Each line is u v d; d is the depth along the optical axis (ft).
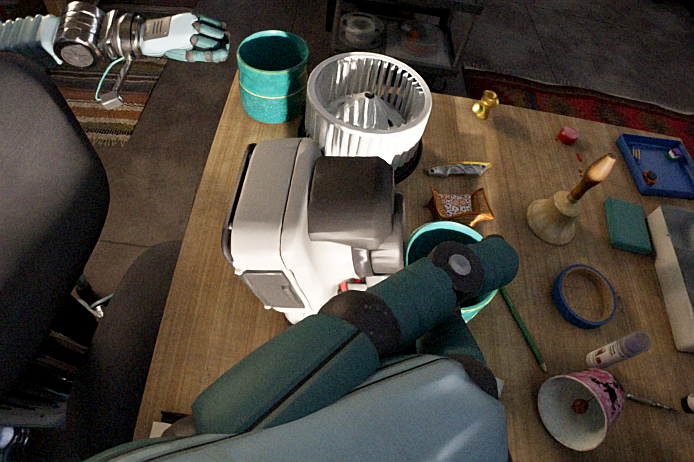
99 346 2.340
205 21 1.738
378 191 0.885
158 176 4.904
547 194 2.130
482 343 1.668
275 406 0.198
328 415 0.199
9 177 1.478
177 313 1.606
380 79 1.987
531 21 7.795
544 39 7.486
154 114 5.428
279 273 0.897
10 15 5.673
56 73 5.684
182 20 1.696
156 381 1.460
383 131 1.608
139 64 5.915
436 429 0.205
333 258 0.987
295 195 0.910
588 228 2.041
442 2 4.852
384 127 1.807
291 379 0.210
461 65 6.670
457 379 0.232
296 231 0.864
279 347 0.233
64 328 2.316
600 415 1.490
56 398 2.512
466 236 1.563
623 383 1.621
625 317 1.789
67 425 2.120
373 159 0.946
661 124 6.514
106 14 1.706
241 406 0.198
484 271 0.333
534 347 1.655
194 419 0.201
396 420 0.202
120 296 2.529
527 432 1.489
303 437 0.185
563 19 8.039
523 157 2.253
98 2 6.079
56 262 1.832
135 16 1.697
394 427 0.199
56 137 1.690
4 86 1.393
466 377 0.237
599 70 7.178
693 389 1.629
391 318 0.270
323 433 0.188
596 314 1.784
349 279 1.174
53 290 1.844
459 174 2.132
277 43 2.115
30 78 1.516
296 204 0.897
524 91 6.476
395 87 1.926
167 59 6.033
